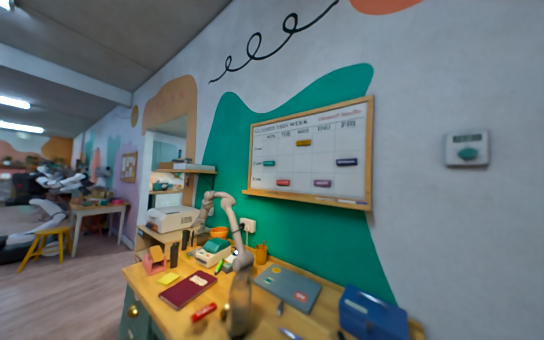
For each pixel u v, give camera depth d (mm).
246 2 1460
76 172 6974
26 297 1841
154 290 814
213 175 1607
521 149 583
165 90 2463
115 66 2664
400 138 754
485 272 609
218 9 1666
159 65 2539
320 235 938
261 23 1336
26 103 4522
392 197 756
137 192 2926
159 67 2585
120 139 3833
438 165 681
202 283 836
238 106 1451
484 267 610
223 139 1555
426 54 730
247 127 1364
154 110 2691
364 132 827
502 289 590
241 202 1349
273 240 1131
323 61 997
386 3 833
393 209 752
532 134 575
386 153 779
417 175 713
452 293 648
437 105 696
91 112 4794
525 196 574
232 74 1528
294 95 1104
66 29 2093
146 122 2886
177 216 1462
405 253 723
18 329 1500
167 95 2411
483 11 656
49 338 1407
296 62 1112
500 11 635
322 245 928
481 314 612
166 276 901
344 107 893
